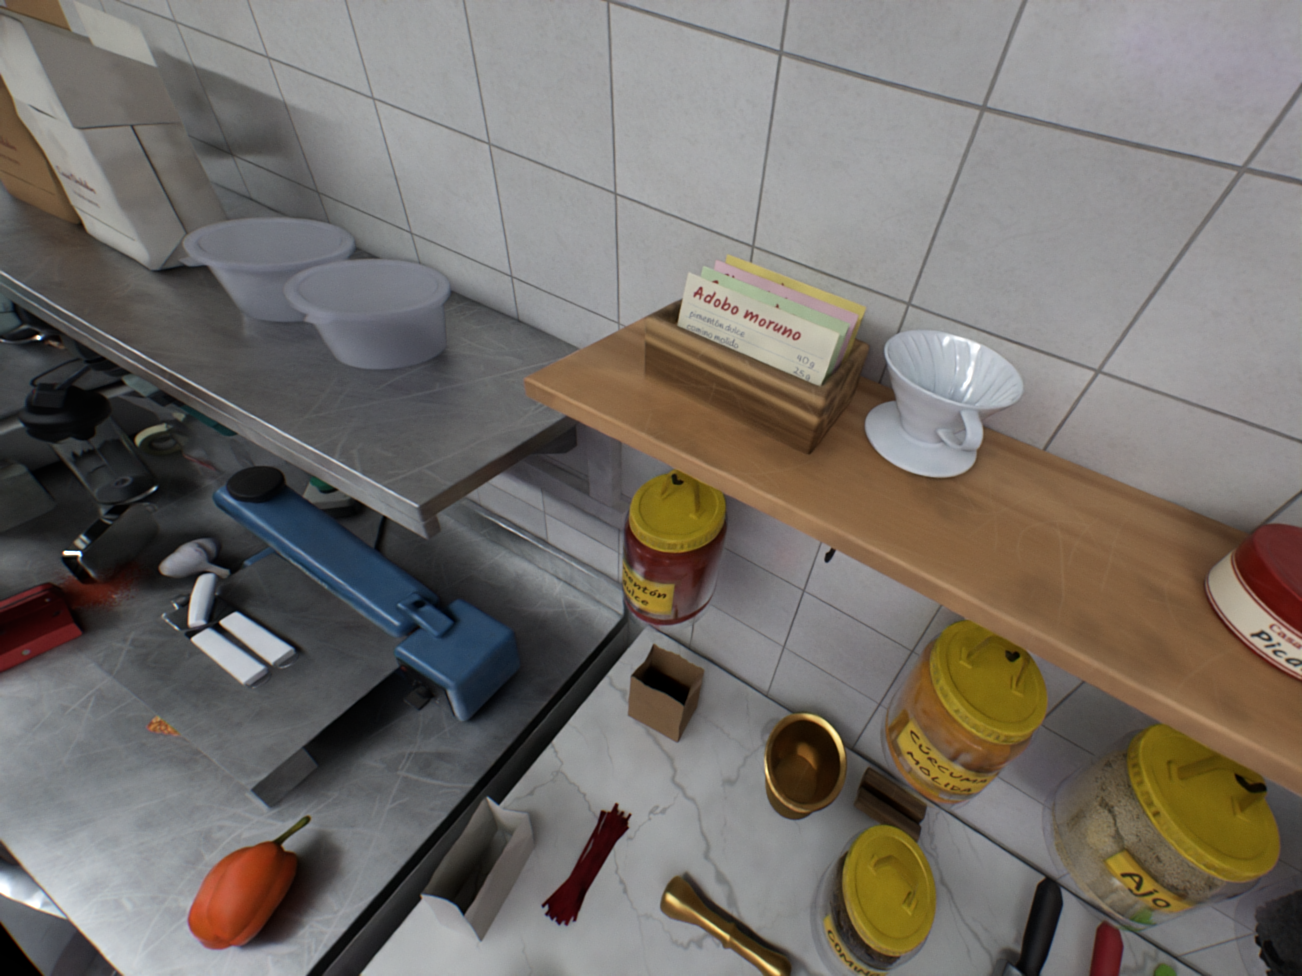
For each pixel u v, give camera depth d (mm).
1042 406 443
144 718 734
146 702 696
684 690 833
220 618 775
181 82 717
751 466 375
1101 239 368
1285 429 381
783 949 670
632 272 560
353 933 636
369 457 473
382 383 546
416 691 747
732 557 743
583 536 891
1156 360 392
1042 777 683
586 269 586
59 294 563
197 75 697
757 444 395
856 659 734
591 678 934
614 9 433
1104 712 585
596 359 441
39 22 557
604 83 468
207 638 749
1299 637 314
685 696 844
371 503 477
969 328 436
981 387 411
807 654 780
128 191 575
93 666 768
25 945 926
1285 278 341
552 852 698
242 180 772
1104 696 574
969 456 415
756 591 758
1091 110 338
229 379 515
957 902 735
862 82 382
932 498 385
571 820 724
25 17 548
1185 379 390
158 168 586
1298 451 385
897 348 406
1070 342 409
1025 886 763
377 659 773
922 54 360
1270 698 313
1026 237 386
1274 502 408
